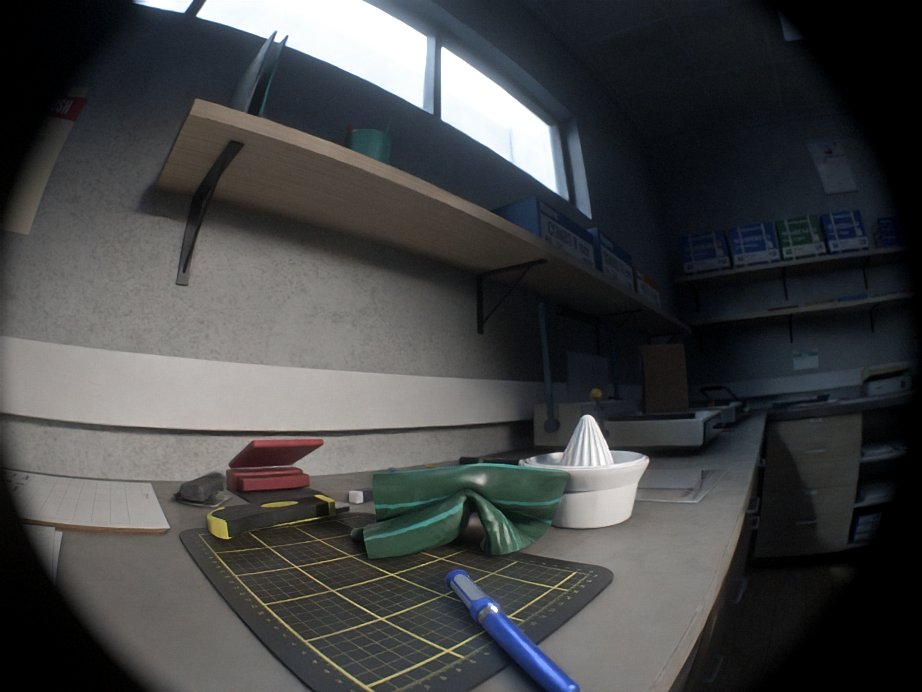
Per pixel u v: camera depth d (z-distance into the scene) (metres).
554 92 1.607
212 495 0.439
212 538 0.294
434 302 0.935
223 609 0.181
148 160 0.490
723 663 0.897
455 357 0.966
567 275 1.042
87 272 0.422
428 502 0.336
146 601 0.158
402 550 0.298
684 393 1.246
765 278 2.146
